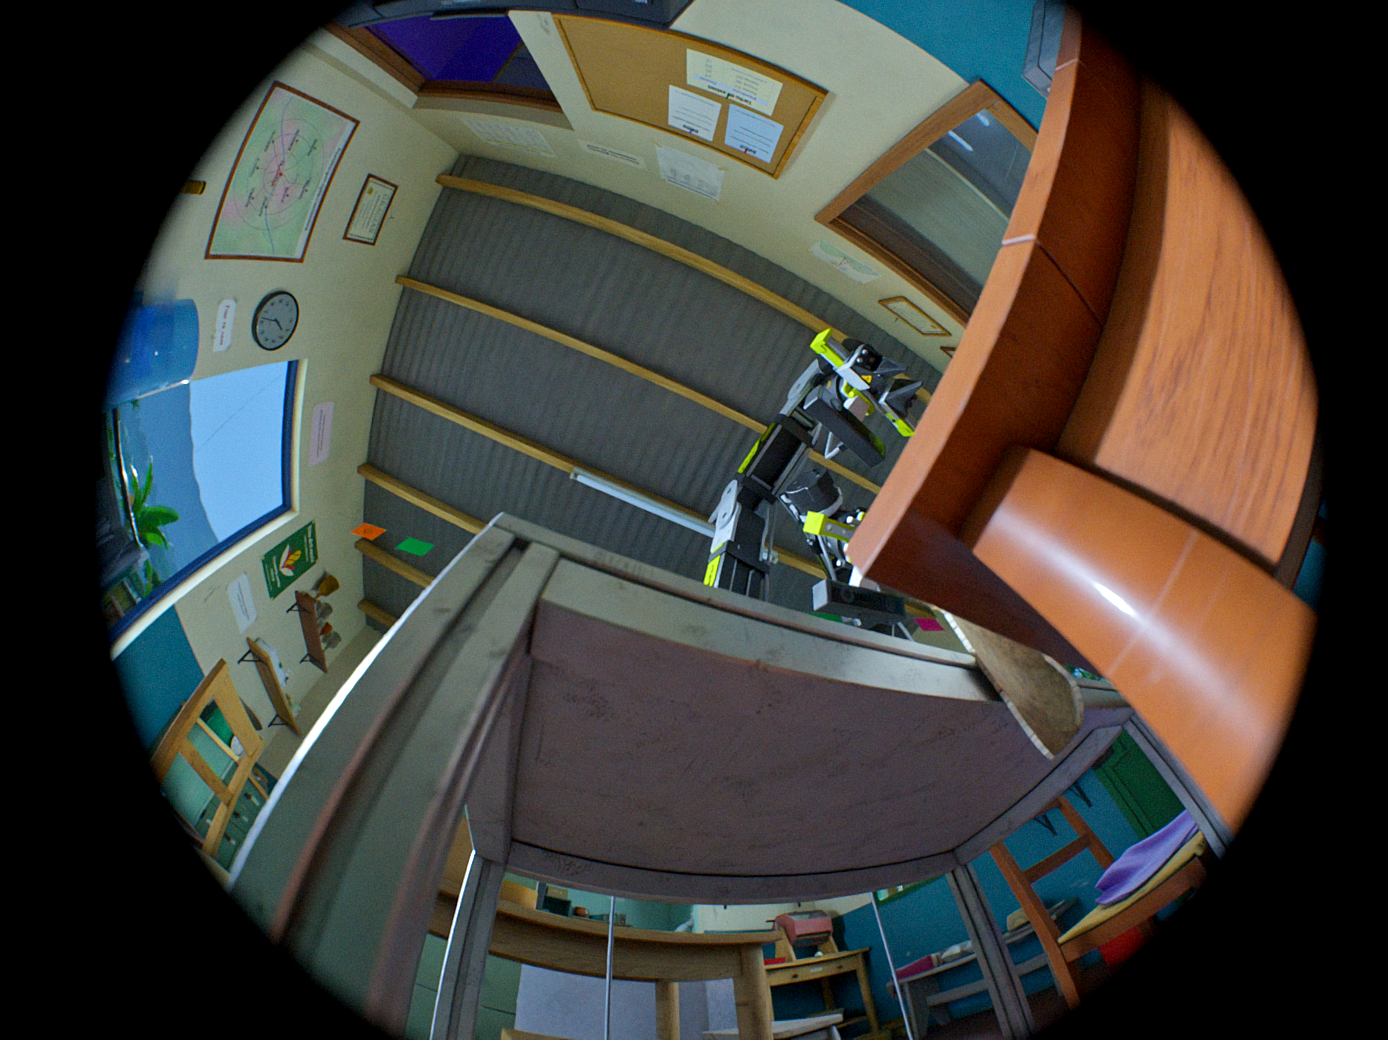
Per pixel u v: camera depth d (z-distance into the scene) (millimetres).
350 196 894
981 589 167
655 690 171
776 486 649
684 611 185
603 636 158
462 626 123
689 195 1338
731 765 260
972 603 170
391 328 1724
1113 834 739
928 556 157
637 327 1881
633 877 338
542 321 1827
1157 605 61
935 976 927
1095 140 77
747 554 540
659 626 167
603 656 162
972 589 167
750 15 321
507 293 1749
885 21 240
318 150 566
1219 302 51
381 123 757
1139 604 67
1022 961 629
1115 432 108
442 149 1223
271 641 1285
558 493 2194
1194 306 65
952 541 155
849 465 2233
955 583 164
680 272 1787
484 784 209
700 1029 486
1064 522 103
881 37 279
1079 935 216
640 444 2117
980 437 137
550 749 245
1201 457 66
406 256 1518
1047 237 104
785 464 662
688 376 1993
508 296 1760
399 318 1709
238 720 398
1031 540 115
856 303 1767
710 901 341
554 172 1485
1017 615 178
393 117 788
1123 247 100
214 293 477
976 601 170
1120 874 276
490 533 169
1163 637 56
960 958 806
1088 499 95
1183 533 57
